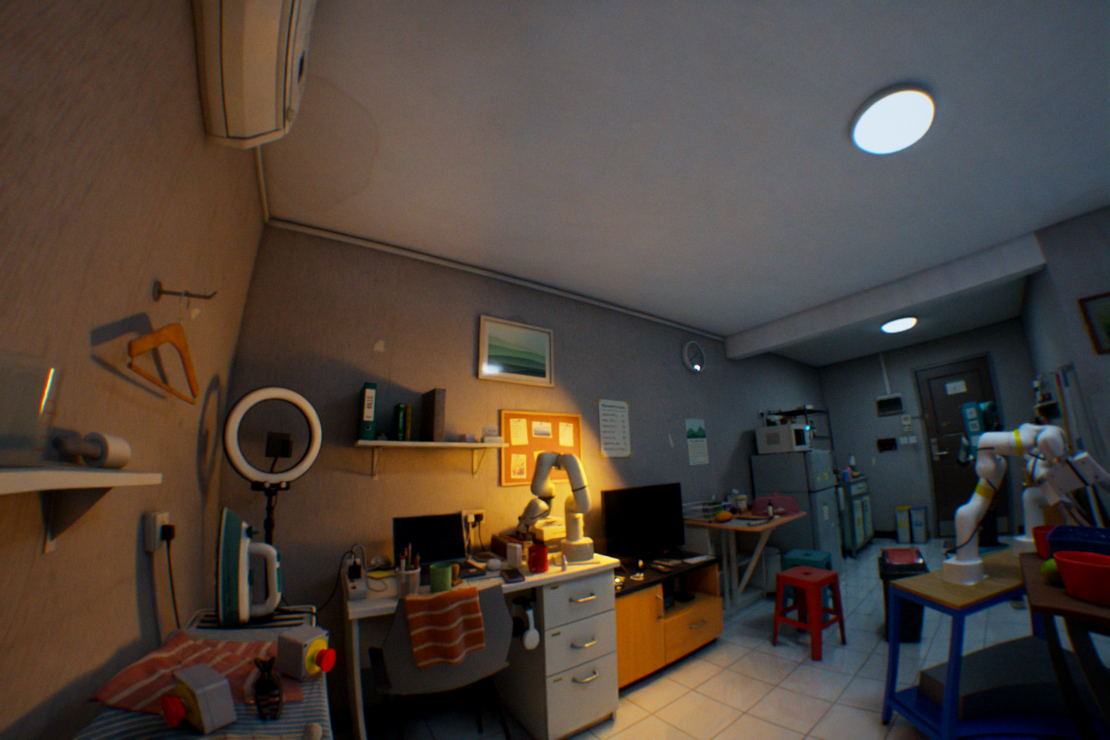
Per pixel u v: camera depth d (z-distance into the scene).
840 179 1.429
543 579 1.354
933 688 0.909
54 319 0.306
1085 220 1.292
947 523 3.321
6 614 0.253
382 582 1.277
